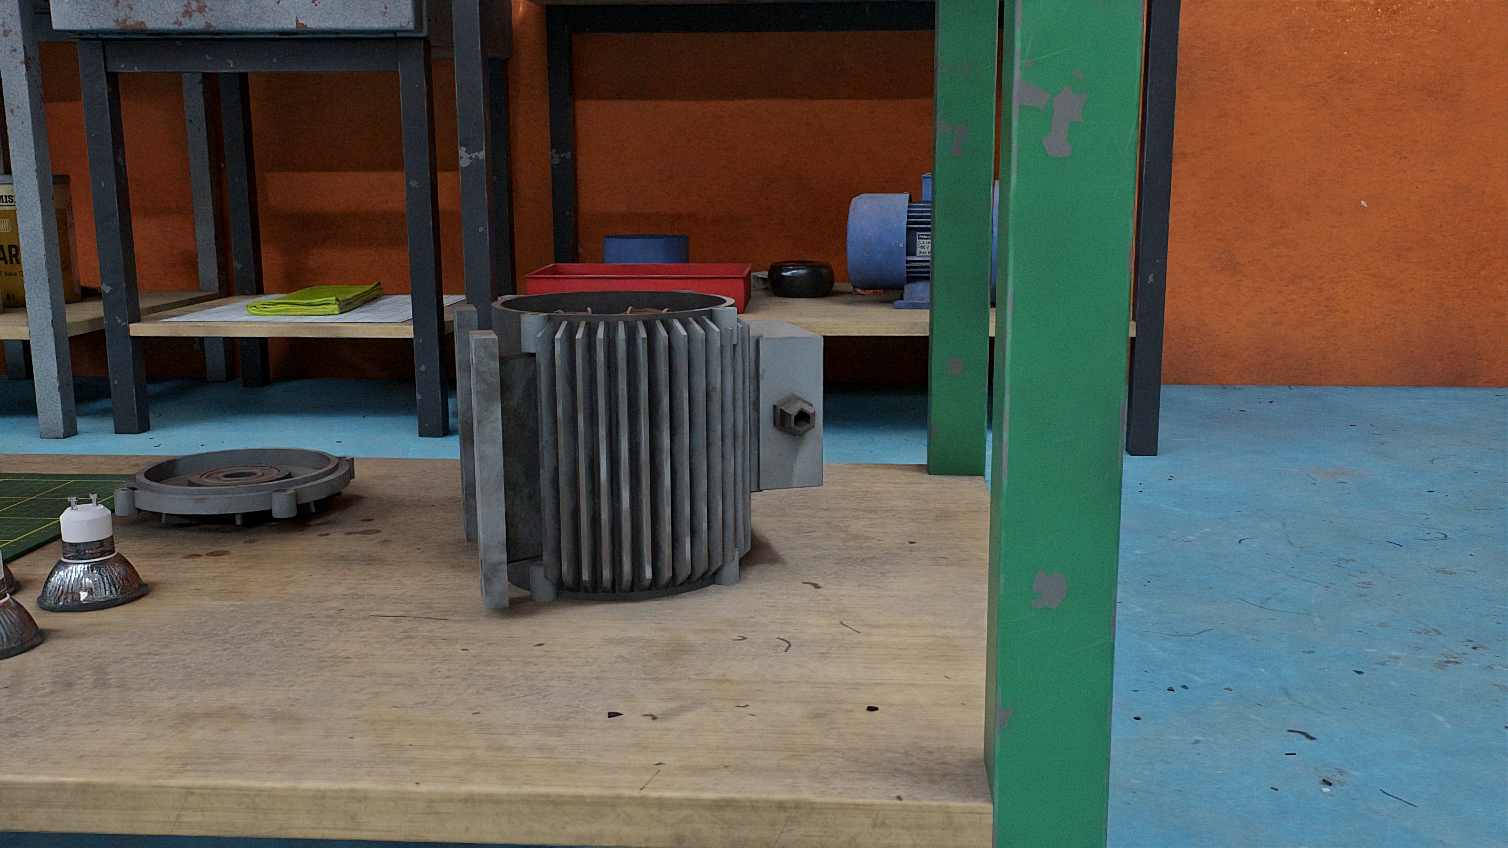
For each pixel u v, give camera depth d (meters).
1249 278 2.676
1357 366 2.692
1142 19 0.435
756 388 0.738
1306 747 1.060
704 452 0.704
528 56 2.692
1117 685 1.183
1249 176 2.640
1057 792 0.484
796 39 2.651
